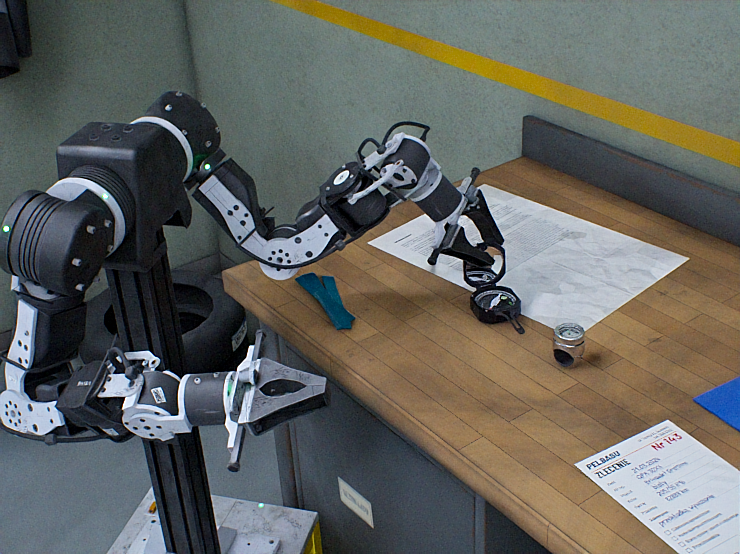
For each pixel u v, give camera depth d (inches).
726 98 60.04
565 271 60.59
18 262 43.06
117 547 65.99
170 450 56.85
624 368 51.89
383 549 61.75
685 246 62.48
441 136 84.51
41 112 111.06
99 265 45.17
